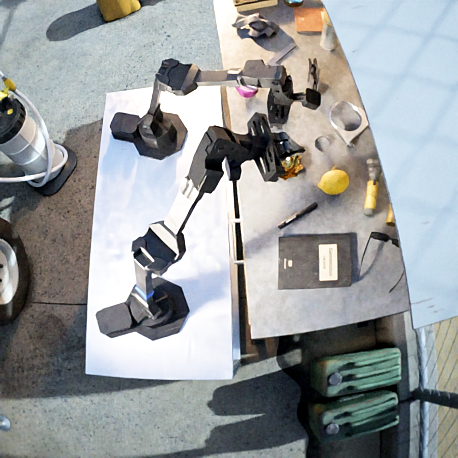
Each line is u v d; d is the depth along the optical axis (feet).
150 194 4.520
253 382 5.230
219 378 3.357
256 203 3.824
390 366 3.879
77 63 9.341
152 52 9.010
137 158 4.791
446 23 1.342
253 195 3.872
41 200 7.599
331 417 3.727
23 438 5.143
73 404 5.449
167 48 8.983
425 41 1.344
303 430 4.623
